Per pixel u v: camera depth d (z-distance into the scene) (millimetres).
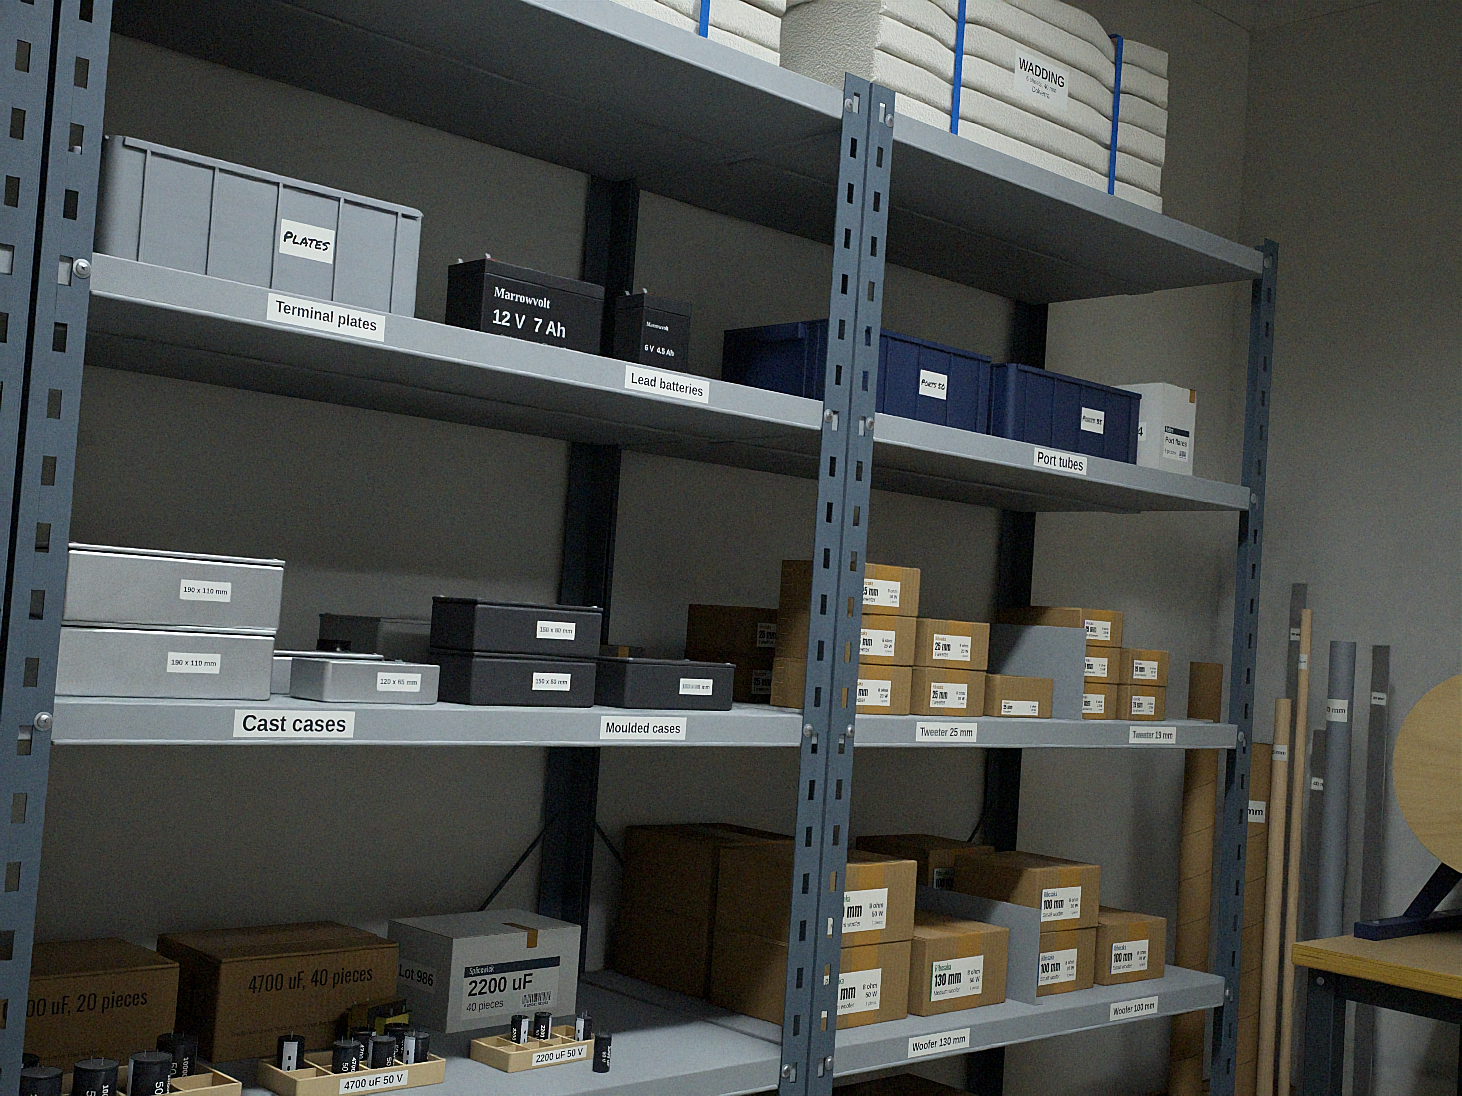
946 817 2697
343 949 1732
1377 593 3010
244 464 1871
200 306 1356
